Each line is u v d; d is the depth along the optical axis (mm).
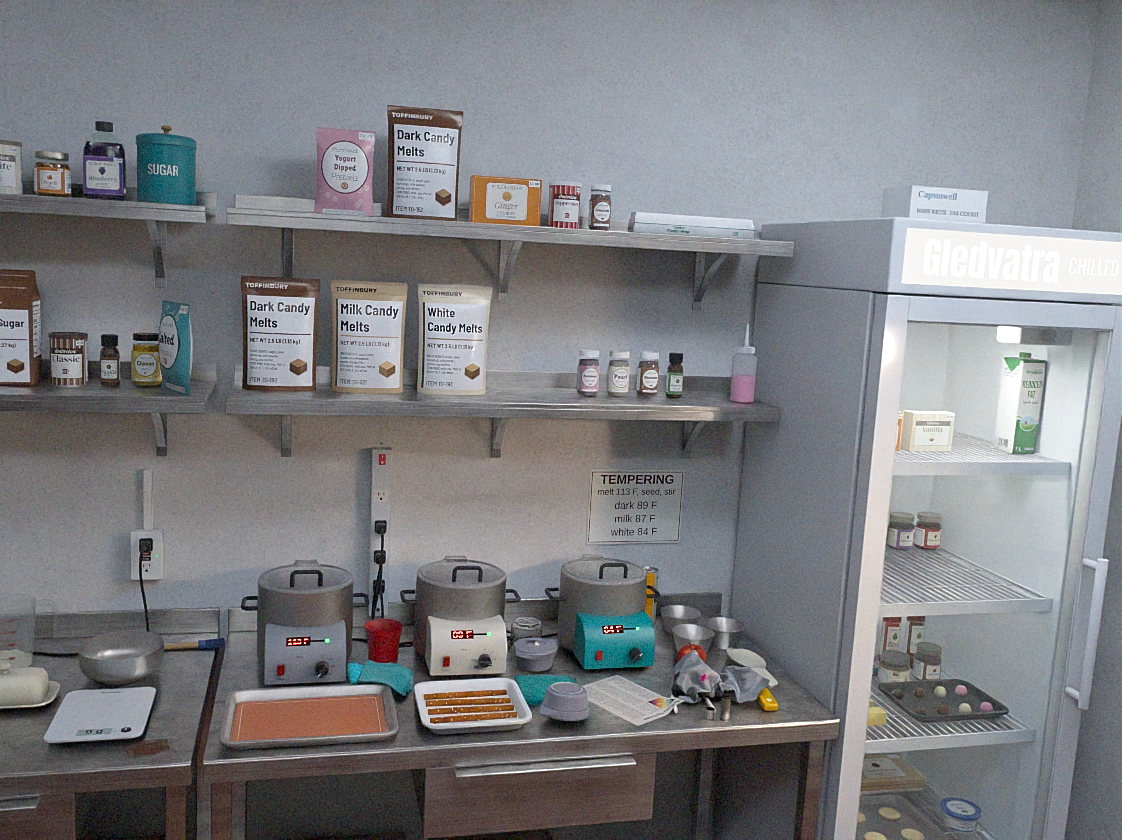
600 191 2431
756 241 2353
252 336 2237
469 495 2574
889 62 2666
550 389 2547
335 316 2290
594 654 2326
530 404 2284
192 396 2118
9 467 2305
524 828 2029
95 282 2288
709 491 2732
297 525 2481
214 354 2373
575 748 2022
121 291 2304
